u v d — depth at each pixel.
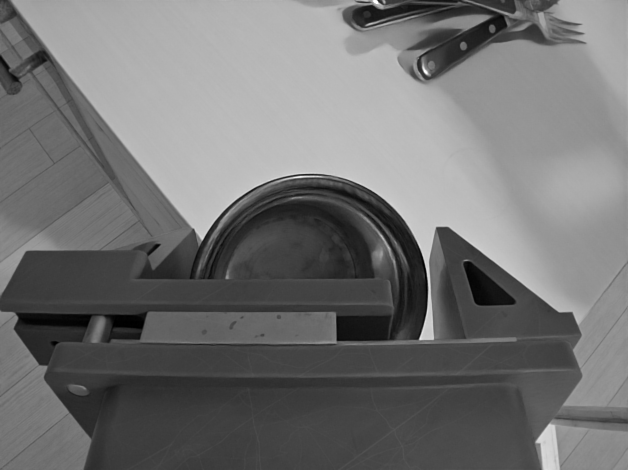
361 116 0.372
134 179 0.590
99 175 1.258
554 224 0.373
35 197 1.216
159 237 0.149
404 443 0.084
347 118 0.370
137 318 0.111
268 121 0.359
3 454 1.039
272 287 0.106
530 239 0.366
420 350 0.094
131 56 0.357
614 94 0.422
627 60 0.438
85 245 1.204
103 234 1.219
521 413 0.089
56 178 1.238
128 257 0.112
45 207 1.213
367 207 0.159
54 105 1.009
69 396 0.097
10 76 0.568
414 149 0.371
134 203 0.875
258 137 0.354
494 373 0.090
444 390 0.092
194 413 0.089
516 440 0.084
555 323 0.128
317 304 0.102
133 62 0.356
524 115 0.397
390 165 0.364
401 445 0.084
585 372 1.317
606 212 0.385
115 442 0.084
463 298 0.135
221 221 0.147
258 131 0.356
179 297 0.104
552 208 0.377
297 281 0.107
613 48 0.439
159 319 0.103
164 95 0.352
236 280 0.107
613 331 1.366
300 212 0.177
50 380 0.093
